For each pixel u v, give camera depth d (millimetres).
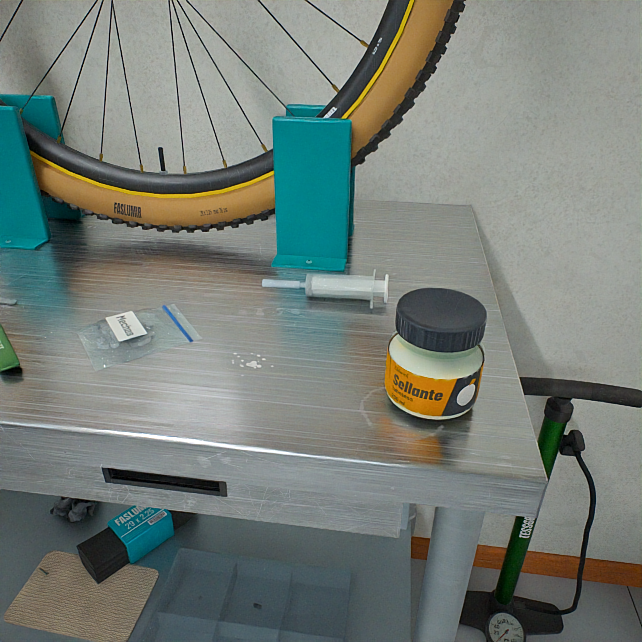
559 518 1220
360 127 619
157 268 665
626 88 777
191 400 452
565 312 965
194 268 666
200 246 723
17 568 1066
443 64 794
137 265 672
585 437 1097
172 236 751
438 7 550
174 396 457
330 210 656
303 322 560
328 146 618
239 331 544
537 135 825
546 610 1181
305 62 818
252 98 855
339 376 482
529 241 909
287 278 645
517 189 869
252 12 794
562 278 934
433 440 415
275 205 664
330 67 817
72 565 1069
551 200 871
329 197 648
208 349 517
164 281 636
